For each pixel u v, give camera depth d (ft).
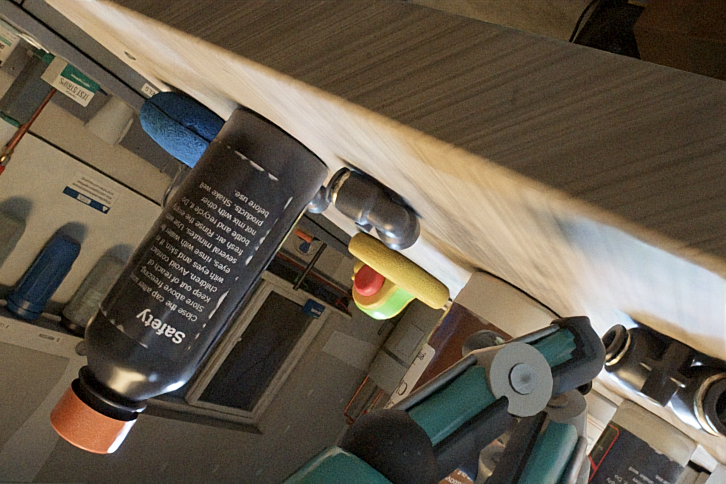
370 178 0.769
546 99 0.424
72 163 7.091
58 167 6.996
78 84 5.125
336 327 12.443
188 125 1.187
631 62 0.404
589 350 0.313
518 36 0.457
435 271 1.451
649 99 0.387
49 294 7.134
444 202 0.617
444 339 0.870
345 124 0.568
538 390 0.295
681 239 0.345
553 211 0.413
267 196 0.842
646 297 0.469
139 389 0.845
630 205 0.367
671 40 2.189
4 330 7.378
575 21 5.512
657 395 0.526
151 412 9.932
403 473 0.259
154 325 0.819
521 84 0.439
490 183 0.446
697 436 1.199
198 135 1.192
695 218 0.346
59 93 6.665
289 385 12.416
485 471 0.418
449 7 6.701
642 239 0.360
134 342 0.817
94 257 7.813
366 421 0.275
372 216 0.741
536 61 0.440
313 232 7.387
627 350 0.559
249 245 0.849
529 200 0.424
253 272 0.880
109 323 0.827
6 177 6.644
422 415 0.279
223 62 0.663
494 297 0.851
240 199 0.832
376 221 0.740
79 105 6.871
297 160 0.851
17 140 6.424
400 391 0.885
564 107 0.414
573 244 0.459
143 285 0.825
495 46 0.464
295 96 0.592
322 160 0.892
